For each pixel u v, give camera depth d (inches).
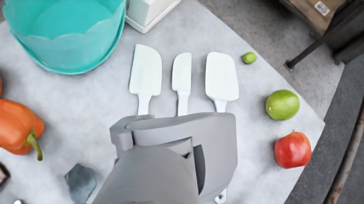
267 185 16.34
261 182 16.30
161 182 5.00
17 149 11.21
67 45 11.73
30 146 12.49
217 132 9.03
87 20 16.62
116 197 4.23
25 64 14.59
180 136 7.96
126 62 16.52
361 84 56.12
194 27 18.82
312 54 53.04
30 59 14.79
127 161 6.17
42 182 12.79
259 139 17.26
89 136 14.44
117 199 4.14
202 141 8.54
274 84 19.11
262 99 18.36
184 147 7.79
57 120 14.18
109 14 17.27
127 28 17.35
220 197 15.29
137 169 5.46
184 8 19.21
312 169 43.52
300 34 54.05
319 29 38.05
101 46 14.09
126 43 16.96
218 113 9.47
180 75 16.63
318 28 38.06
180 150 7.66
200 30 18.87
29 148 12.42
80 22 16.42
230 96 16.94
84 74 15.52
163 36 17.87
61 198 12.83
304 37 54.15
